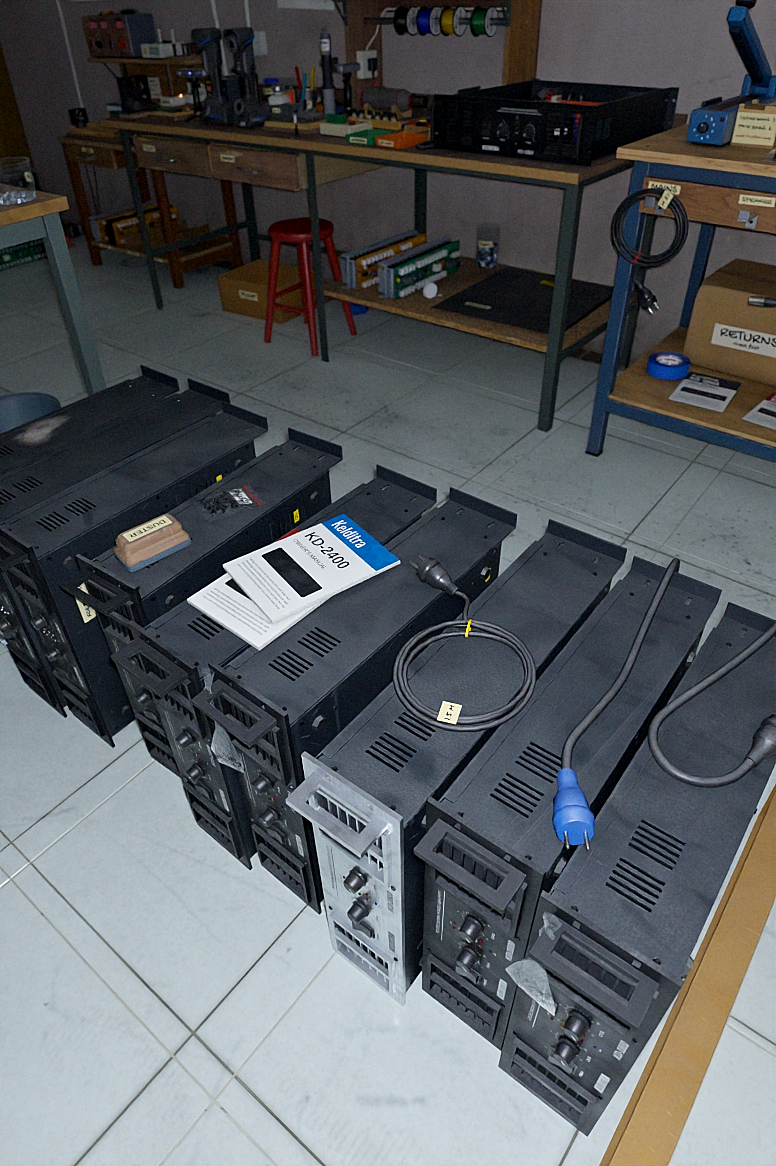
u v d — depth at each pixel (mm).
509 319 2389
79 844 1291
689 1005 911
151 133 2821
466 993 1008
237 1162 931
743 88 1924
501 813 785
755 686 914
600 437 2234
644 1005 627
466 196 2897
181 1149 943
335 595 1067
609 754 841
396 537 1167
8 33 4105
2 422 2070
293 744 910
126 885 1230
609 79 2362
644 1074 995
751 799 790
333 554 1115
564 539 1159
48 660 1415
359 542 1137
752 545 1916
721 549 1905
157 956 1138
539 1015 833
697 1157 922
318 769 811
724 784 794
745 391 2149
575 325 2377
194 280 3711
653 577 1078
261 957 1135
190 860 1264
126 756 1438
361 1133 954
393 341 3026
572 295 2556
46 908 1200
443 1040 1039
